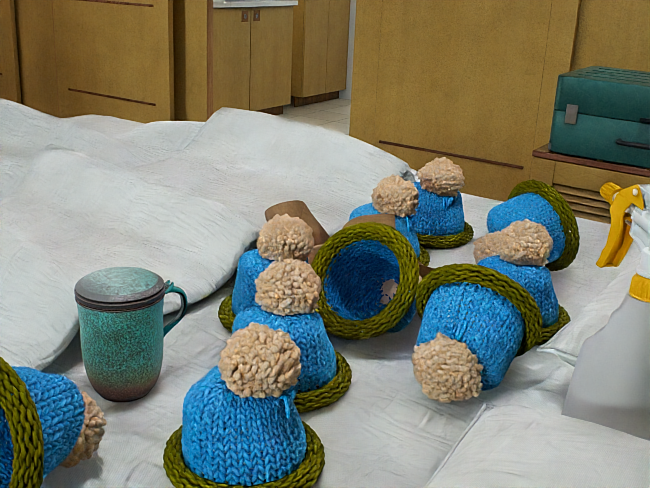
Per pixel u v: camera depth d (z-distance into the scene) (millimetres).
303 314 810
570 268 1209
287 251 934
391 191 1133
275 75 5410
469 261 1218
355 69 3492
